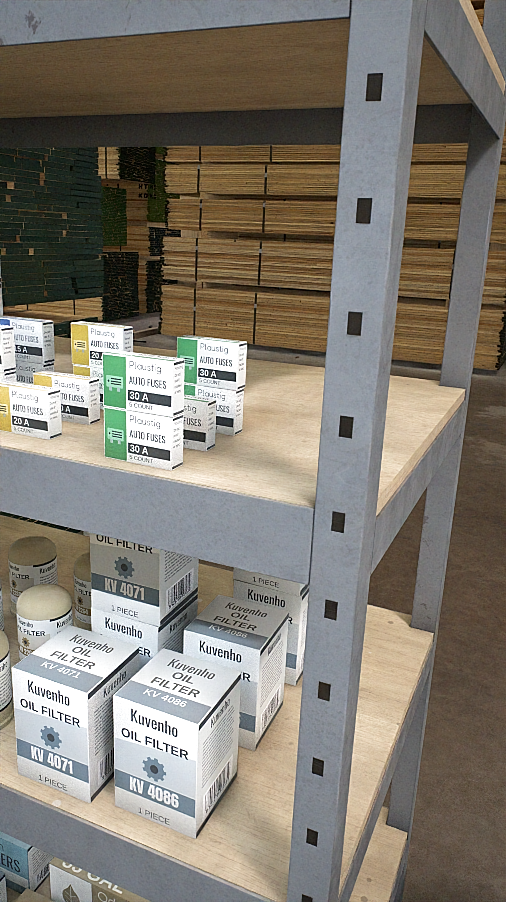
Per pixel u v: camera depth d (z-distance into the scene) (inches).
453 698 98.93
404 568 137.77
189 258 397.11
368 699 37.85
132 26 19.95
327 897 24.88
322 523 21.34
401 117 17.68
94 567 34.37
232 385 28.12
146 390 23.78
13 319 31.96
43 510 25.88
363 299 19.17
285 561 22.20
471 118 36.73
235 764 31.63
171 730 27.69
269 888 26.62
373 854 47.20
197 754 27.46
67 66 33.21
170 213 397.15
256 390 37.35
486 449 220.83
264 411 32.93
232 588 49.12
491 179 37.01
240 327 392.00
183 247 394.98
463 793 81.86
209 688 29.27
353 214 18.73
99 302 462.25
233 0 18.64
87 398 29.04
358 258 18.96
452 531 156.54
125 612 34.28
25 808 30.60
